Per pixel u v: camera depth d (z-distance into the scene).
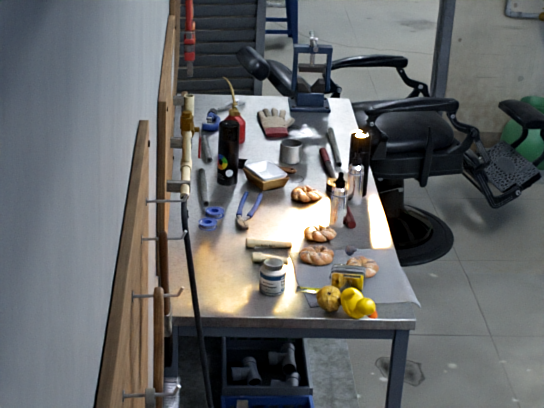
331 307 2.911
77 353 1.002
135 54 1.762
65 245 0.891
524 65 5.900
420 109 4.694
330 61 4.193
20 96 0.649
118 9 1.383
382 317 2.936
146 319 1.973
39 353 0.756
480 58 5.872
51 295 0.812
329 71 4.209
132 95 1.714
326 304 2.903
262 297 2.997
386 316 2.942
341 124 4.132
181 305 2.939
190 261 2.812
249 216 3.394
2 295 0.606
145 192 1.821
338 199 3.339
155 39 2.496
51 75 0.782
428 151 4.765
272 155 3.845
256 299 2.986
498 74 5.914
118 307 1.348
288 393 3.585
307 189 3.556
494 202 5.111
